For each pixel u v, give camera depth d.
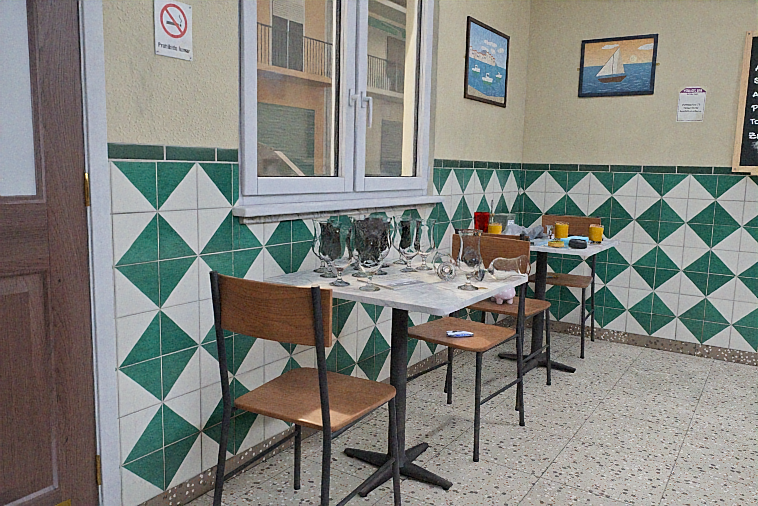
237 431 2.201
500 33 3.757
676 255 3.827
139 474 1.866
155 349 1.871
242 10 2.058
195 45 1.888
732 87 3.572
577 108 4.069
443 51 3.211
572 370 3.437
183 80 1.863
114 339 1.750
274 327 1.554
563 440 2.581
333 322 2.625
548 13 4.111
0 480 1.526
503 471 2.303
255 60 2.119
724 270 3.690
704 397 3.118
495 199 3.984
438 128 3.246
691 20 3.653
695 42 3.653
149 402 1.871
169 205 1.864
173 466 1.972
